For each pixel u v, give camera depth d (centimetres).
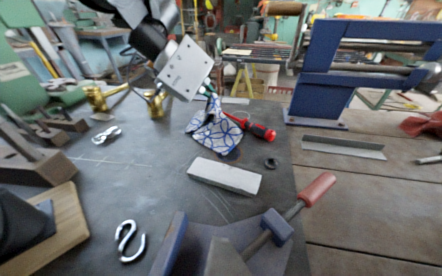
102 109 52.2
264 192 31.1
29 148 27.1
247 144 42.0
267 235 21.9
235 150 40.1
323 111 49.5
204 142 41.6
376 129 49.1
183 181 32.7
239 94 192.8
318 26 36.0
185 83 32.6
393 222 27.5
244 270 18.3
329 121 50.2
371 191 32.1
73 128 43.3
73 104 56.8
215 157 38.1
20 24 43.9
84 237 23.9
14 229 20.6
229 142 41.8
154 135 44.1
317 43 38.1
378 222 27.4
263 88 183.8
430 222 27.6
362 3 352.3
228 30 646.9
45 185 30.2
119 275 21.1
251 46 202.6
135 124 48.0
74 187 30.6
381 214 28.5
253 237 23.9
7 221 19.4
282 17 353.4
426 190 32.6
